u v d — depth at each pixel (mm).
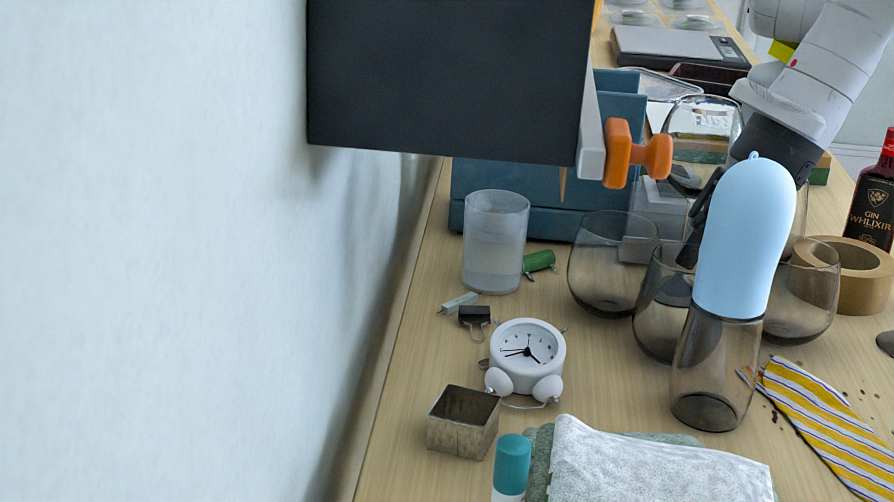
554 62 597
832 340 1061
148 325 378
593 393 941
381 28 599
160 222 380
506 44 596
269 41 520
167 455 415
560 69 599
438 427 835
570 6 583
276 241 579
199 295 439
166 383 405
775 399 942
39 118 275
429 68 606
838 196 1447
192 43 398
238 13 458
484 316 1042
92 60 306
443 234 1246
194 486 459
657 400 937
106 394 342
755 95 890
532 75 602
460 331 1031
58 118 287
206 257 444
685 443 838
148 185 364
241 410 534
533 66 600
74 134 298
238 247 496
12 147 262
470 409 880
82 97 301
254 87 498
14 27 257
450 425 830
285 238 603
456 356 987
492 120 616
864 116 3970
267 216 551
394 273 1257
